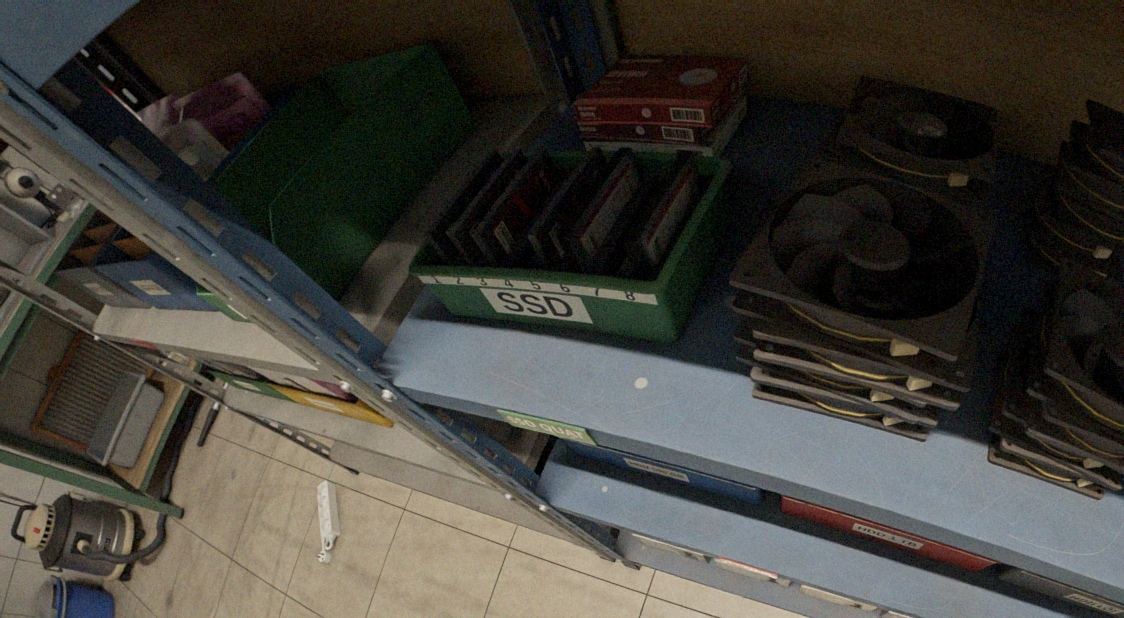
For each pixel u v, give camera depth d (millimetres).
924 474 305
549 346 334
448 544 1186
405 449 698
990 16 263
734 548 648
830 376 265
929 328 215
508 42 368
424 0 303
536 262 291
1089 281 223
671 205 275
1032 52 280
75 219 564
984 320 330
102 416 1040
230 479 1273
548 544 1177
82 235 338
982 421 312
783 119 388
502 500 1082
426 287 356
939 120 290
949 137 305
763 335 245
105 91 79
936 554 613
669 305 293
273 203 250
